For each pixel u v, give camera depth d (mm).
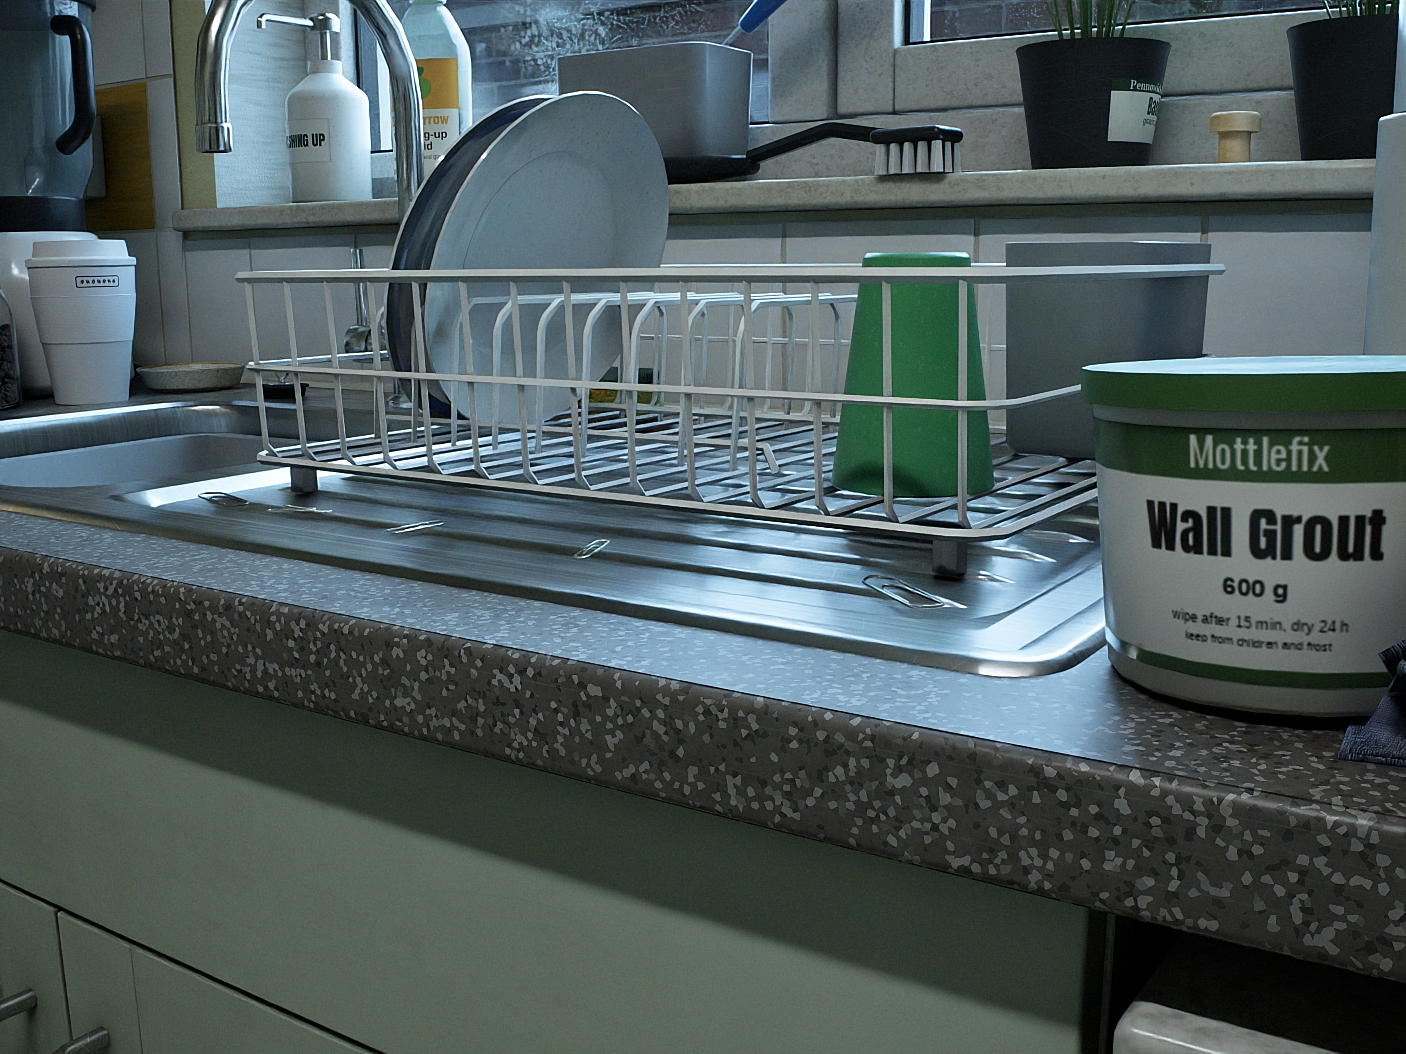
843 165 1132
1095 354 664
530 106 765
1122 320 653
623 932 454
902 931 393
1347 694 341
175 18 1384
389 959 523
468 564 537
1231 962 363
